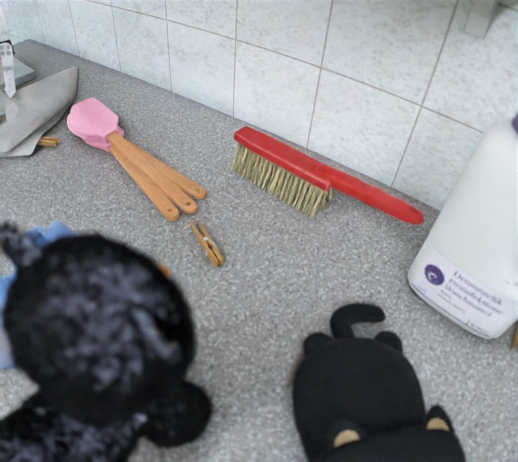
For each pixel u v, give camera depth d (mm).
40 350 173
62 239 210
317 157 619
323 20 485
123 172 562
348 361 353
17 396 335
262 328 410
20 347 177
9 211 494
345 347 368
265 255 477
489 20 369
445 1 387
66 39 822
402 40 444
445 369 389
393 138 535
